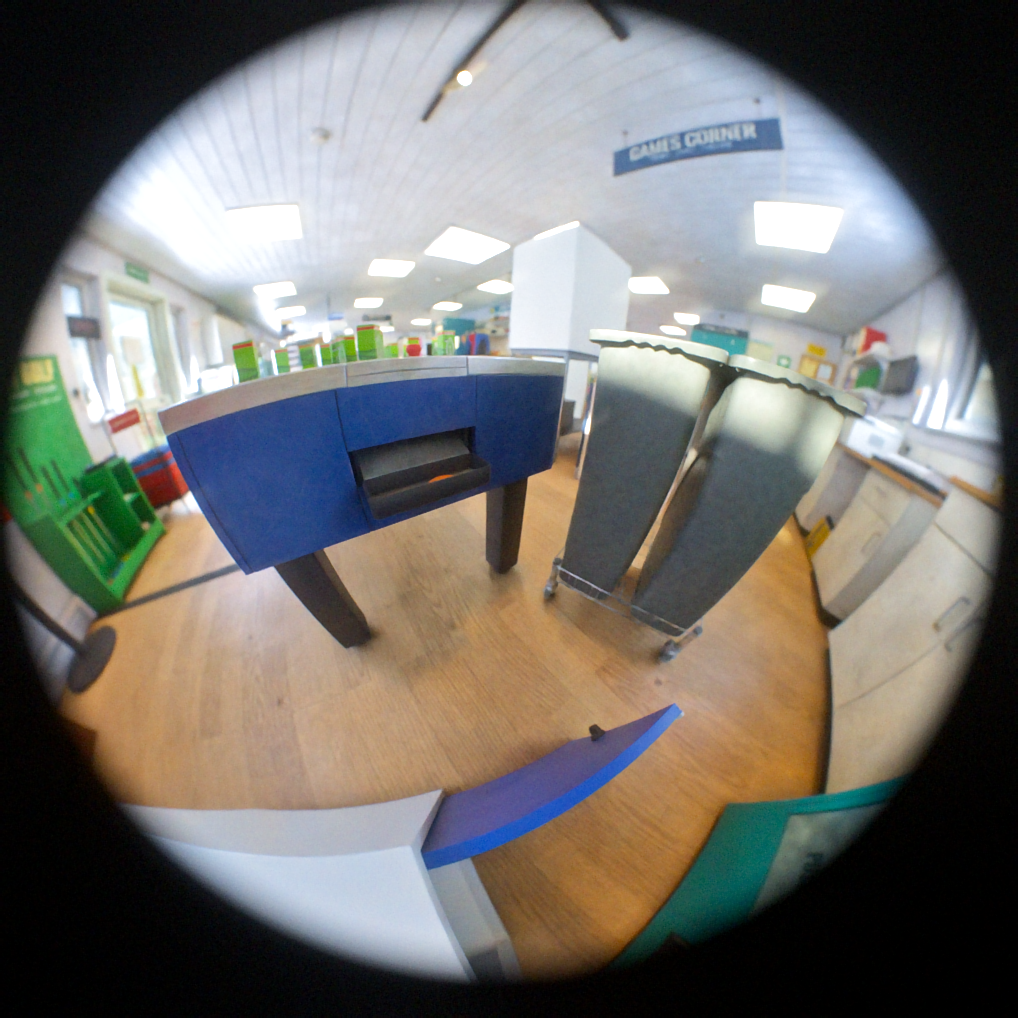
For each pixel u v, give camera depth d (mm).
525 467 597
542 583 899
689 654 582
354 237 1509
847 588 399
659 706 456
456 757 372
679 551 468
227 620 521
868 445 531
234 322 2039
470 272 2987
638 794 258
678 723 397
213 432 179
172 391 1115
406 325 8036
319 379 251
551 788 154
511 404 480
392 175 785
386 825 104
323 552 488
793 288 999
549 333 1520
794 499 261
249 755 211
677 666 555
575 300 1280
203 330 1446
